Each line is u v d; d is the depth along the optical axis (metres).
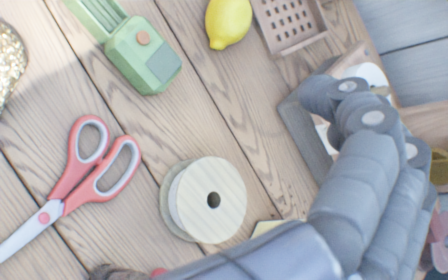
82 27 0.457
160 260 0.481
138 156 0.467
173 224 0.490
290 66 0.627
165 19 0.521
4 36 0.376
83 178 0.443
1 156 0.397
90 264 0.436
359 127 0.117
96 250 0.442
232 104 0.560
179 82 0.519
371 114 0.118
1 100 0.378
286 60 0.623
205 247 0.516
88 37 0.460
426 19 0.686
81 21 0.452
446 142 0.566
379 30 0.757
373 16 0.749
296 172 0.610
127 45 0.441
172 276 0.091
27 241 0.395
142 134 0.486
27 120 0.416
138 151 0.468
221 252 0.095
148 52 0.453
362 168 0.104
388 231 0.112
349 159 0.107
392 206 0.118
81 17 0.447
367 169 0.104
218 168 0.493
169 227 0.487
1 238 0.388
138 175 0.478
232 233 0.494
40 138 0.421
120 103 0.475
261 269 0.088
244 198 0.509
